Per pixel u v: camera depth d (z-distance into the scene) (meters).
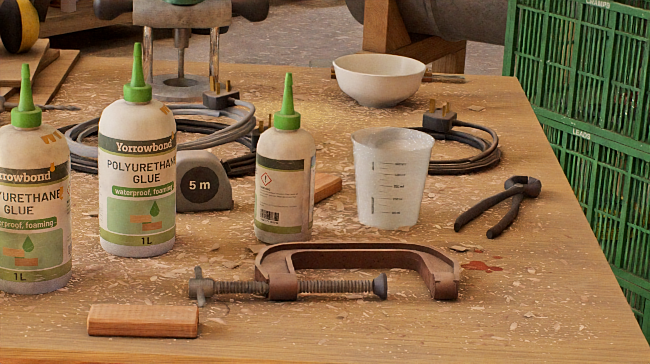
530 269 1.599
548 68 3.366
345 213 1.754
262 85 2.359
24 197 1.428
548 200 1.842
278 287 1.466
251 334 1.397
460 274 1.577
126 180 1.547
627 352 1.396
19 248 1.445
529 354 1.381
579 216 1.786
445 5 4.024
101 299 1.464
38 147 1.421
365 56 2.328
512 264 1.614
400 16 4.146
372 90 2.205
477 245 1.657
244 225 1.699
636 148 3.160
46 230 1.448
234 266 1.561
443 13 4.055
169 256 1.590
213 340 1.380
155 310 1.394
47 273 1.463
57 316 1.418
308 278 1.542
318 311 1.460
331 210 1.762
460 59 4.631
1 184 1.428
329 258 1.569
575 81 3.292
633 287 3.227
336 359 1.351
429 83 2.424
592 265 1.622
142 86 1.551
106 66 2.437
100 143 1.557
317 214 1.749
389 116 2.202
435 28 4.124
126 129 1.530
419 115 2.220
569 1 3.274
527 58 3.421
